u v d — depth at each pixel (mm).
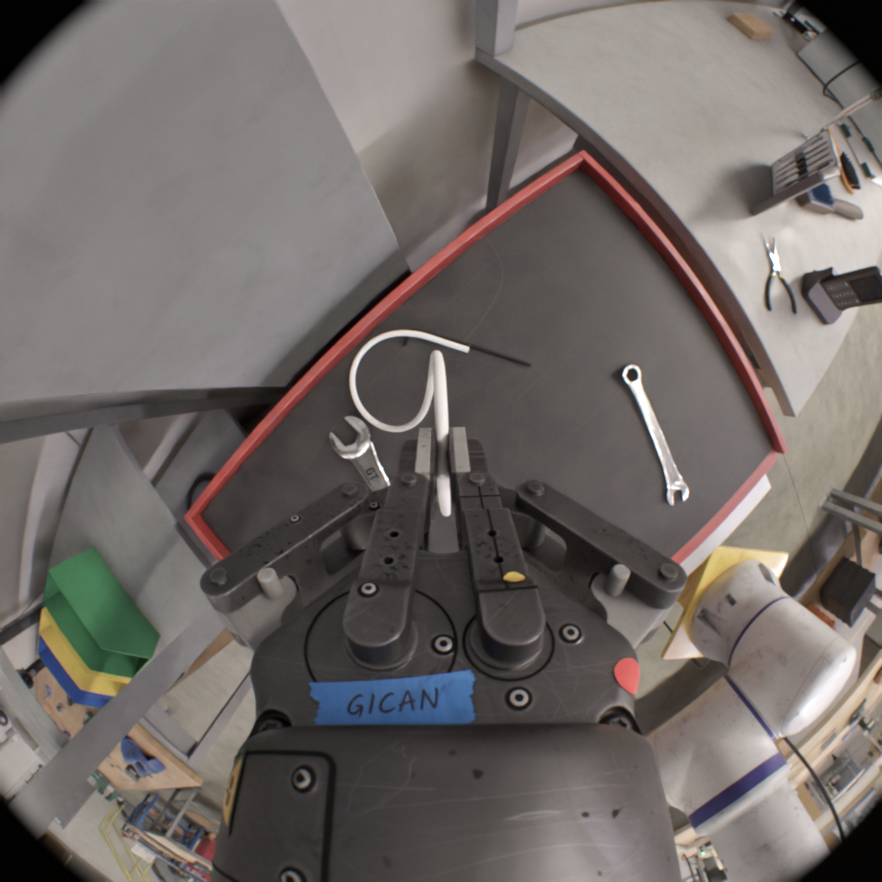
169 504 823
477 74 414
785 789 146
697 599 487
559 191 321
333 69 272
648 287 330
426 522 121
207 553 836
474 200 941
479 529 89
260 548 89
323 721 50
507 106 441
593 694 54
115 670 427
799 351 351
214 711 1657
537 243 332
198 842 2147
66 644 380
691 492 359
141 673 250
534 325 345
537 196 326
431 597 78
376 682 59
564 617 71
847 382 1133
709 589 477
